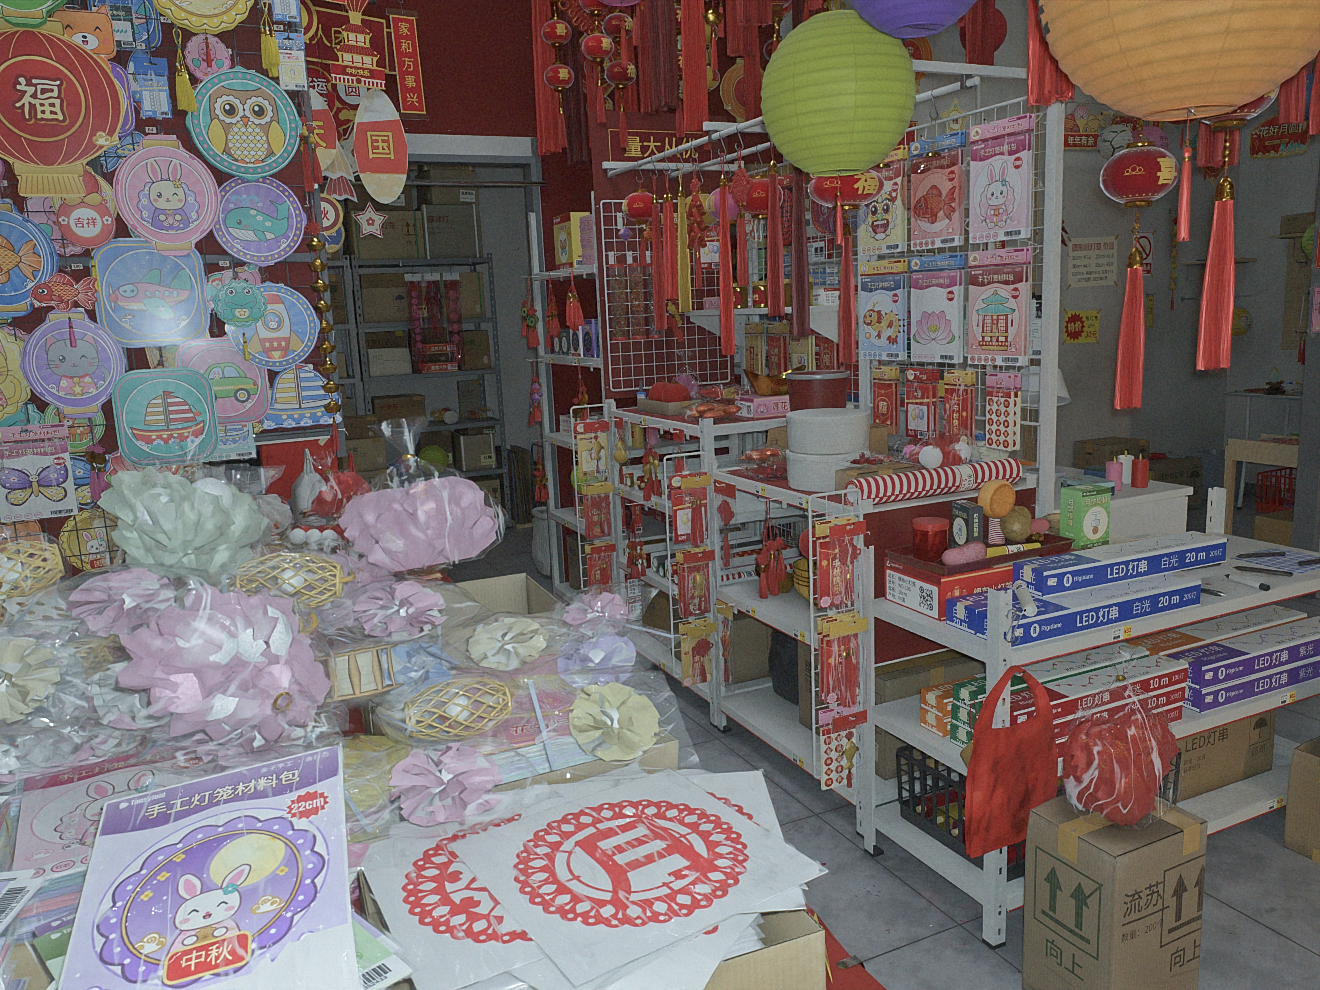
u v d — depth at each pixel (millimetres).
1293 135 6406
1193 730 2451
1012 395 2863
